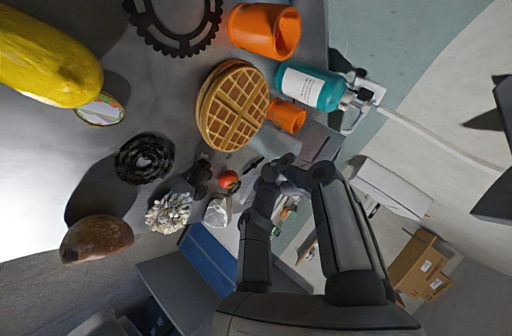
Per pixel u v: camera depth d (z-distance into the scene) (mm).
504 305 934
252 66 265
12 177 127
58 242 186
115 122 166
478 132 256
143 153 231
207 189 423
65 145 146
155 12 143
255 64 310
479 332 943
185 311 1505
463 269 1194
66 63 80
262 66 328
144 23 141
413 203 726
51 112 124
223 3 189
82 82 89
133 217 286
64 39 81
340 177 74
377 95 375
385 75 309
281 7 171
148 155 244
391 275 1382
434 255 1138
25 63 71
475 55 176
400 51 235
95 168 188
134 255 1555
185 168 330
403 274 1233
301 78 336
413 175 645
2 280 753
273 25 178
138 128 210
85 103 104
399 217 1550
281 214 1617
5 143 115
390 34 220
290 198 1615
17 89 79
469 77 196
